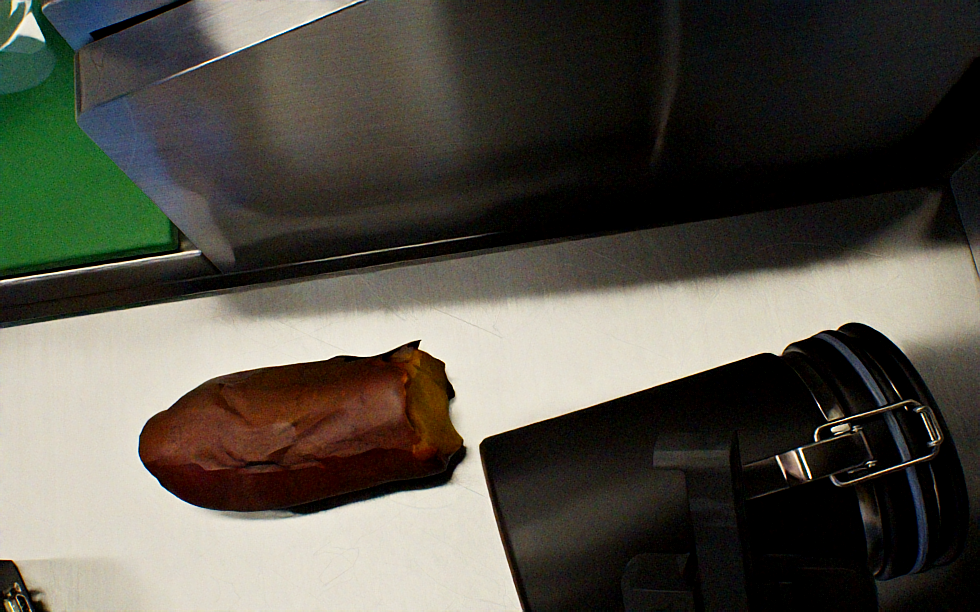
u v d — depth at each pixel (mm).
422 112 403
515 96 402
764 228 498
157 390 485
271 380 438
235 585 456
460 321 489
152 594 456
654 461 209
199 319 495
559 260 497
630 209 552
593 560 352
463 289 494
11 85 538
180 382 485
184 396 434
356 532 461
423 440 423
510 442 388
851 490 352
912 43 410
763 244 495
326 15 328
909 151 530
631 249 497
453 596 451
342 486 433
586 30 361
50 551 464
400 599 451
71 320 497
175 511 467
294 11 334
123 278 536
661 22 363
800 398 366
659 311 487
